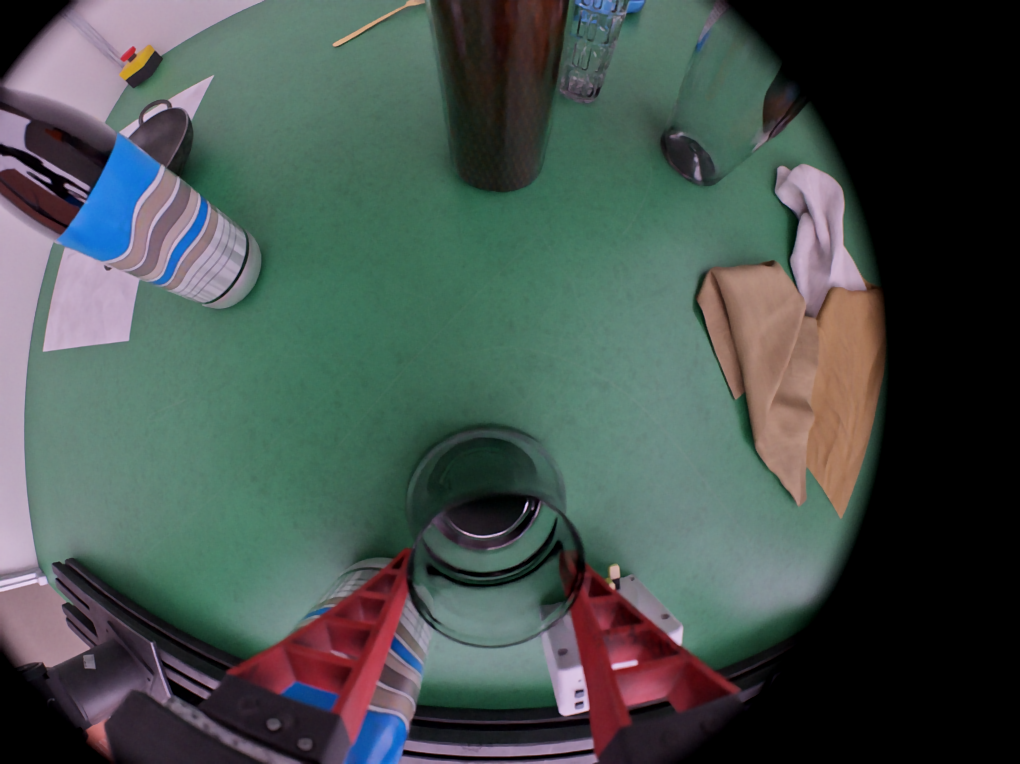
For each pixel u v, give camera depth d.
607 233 0.199
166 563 0.239
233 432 0.238
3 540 0.254
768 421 0.149
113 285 0.303
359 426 0.217
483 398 0.204
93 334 0.302
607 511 0.176
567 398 0.192
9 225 0.289
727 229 0.175
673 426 0.173
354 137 0.253
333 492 0.215
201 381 0.251
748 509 0.147
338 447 0.219
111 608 0.216
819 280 0.135
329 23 0.302
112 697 0.133
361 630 0.073
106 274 0.311
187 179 0.298
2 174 0.059
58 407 0.311
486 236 0.217
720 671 0.119
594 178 0.205
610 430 0.184
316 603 0.143
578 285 0.199
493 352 0.206
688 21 0.196
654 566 0.161
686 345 0.177
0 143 0.051
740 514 0.149
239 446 0.235
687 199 0.186
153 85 0.395
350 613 0.084
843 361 0.122
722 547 0.149
